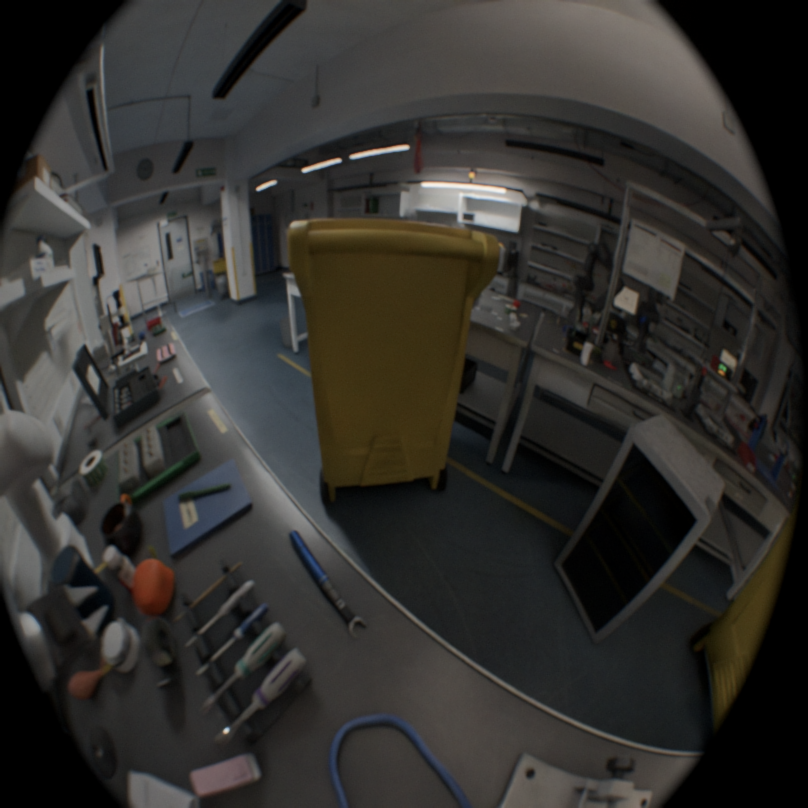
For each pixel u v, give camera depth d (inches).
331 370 44.46
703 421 32.27
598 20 20.86
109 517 13.10
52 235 17.25
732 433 30.73
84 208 60.54
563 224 129.09
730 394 31.29
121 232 154.77
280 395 95.63
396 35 57.13
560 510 60.56
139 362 39.23
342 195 232.45
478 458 75.81
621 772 3.71
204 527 16.67
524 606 42.86
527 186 135.82
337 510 60.08
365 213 211.14
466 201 164.33
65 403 21.45
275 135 112.52
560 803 4.69
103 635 7.25
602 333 58.21
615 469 33.98
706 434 30.05
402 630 13.73
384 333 43.12
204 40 38.82
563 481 68.50
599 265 122.77
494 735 8.83
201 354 123.05
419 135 160.43
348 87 77.37
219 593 13.48
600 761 5.69
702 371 30.04
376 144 181.18
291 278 105.21
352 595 15.24
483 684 11.08
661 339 101.30
